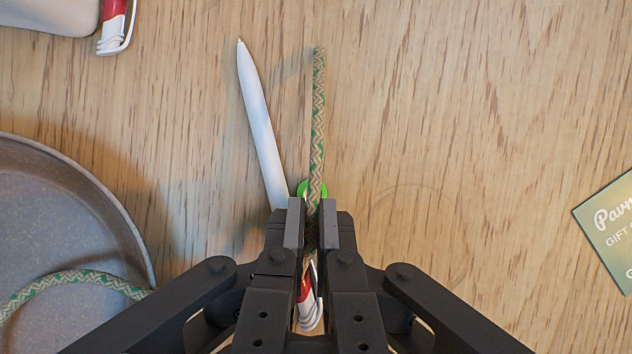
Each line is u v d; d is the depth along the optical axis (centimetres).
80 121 19.6
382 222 20.9
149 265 17.8
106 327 11.0
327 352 10.7
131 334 10.8
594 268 21.8
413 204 20.9
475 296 21.5
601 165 21.3
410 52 20.3
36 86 19.4
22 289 18.3
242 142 20.1
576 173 21.3
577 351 22.1
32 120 19.5
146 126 19.8
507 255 21.4
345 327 10.6
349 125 20.4
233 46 19.8
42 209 19.4
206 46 19.7
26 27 18.4
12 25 18.4
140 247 17.7
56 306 19.8
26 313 19.7
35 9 15.2
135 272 19.3
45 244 19.5
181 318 11.7
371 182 20.7
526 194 21.2
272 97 20.1
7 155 18.3
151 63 19.6
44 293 19.7
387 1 20.0
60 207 19.4
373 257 21.0
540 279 21.6
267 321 10.7
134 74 19.6
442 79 20.5
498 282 21.5
